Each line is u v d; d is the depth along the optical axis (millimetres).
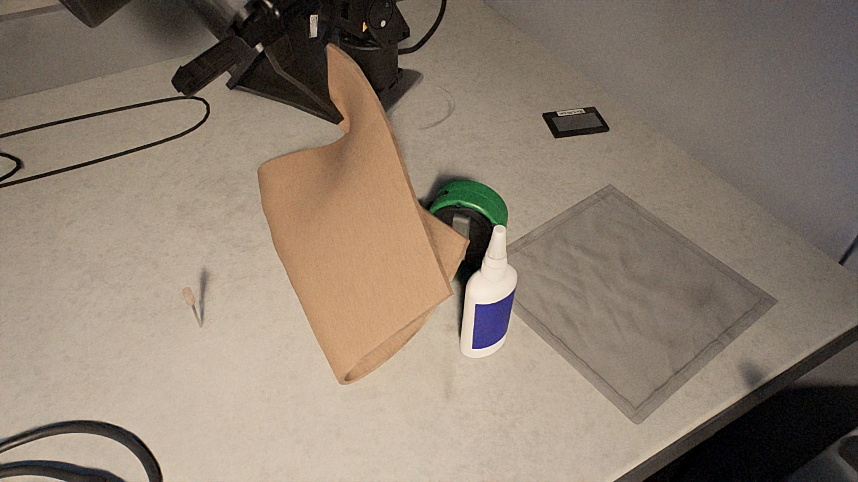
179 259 538
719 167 649
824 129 542
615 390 461
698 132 655
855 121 518
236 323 495
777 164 591
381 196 398
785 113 567
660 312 510
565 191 606
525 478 416
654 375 470
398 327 375
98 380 459
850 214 550
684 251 555
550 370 472
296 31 475
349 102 463
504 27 814
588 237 564
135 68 731
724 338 494
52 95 692
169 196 590
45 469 407
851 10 492
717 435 805
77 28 673
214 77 437
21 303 504
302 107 491
